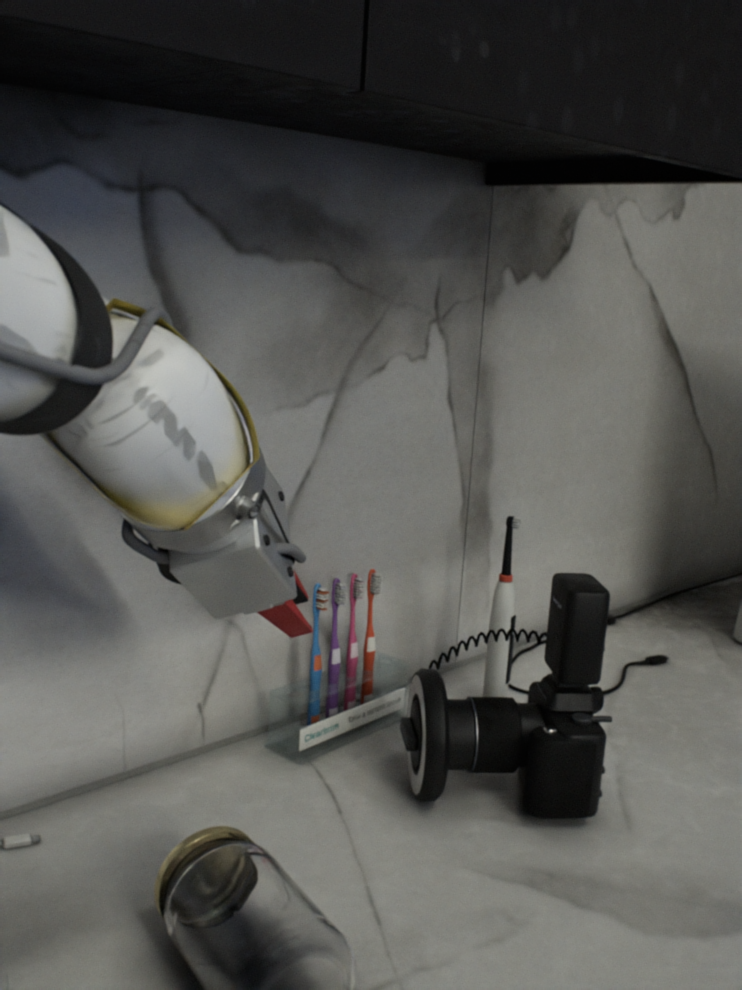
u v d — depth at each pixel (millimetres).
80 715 959
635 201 1420
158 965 740
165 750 1037
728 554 1829
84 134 852
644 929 814
